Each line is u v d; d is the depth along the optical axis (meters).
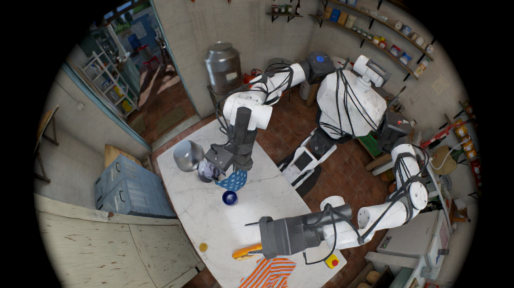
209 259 0.660
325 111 0.485
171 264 0.740
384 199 1.475
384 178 1.485
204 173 0.706
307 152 0.772
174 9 0.459
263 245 0.324
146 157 1.538
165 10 0.423
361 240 0.201
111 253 0.350
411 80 0.690
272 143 1.724
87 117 0.599
